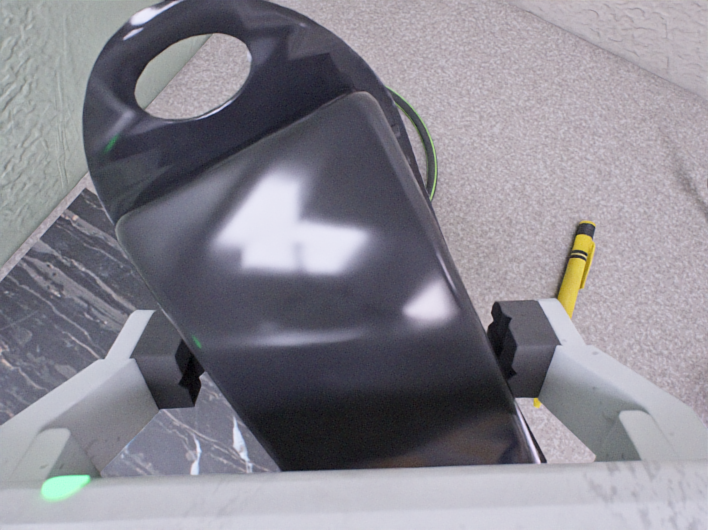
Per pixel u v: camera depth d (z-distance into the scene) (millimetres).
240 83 364
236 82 364
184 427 289
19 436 75
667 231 329
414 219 75
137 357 92
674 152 347
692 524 55
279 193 72
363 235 75
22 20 248
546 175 341
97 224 328
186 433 288
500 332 104
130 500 59
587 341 306
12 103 268
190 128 78
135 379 93
